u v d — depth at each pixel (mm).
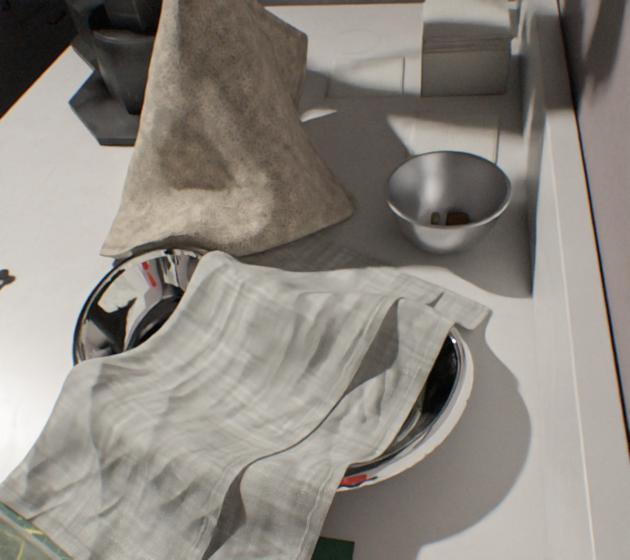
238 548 294
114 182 526
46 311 430
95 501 322
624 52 293
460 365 325
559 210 331
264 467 296
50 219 500
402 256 432
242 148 398
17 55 2175
